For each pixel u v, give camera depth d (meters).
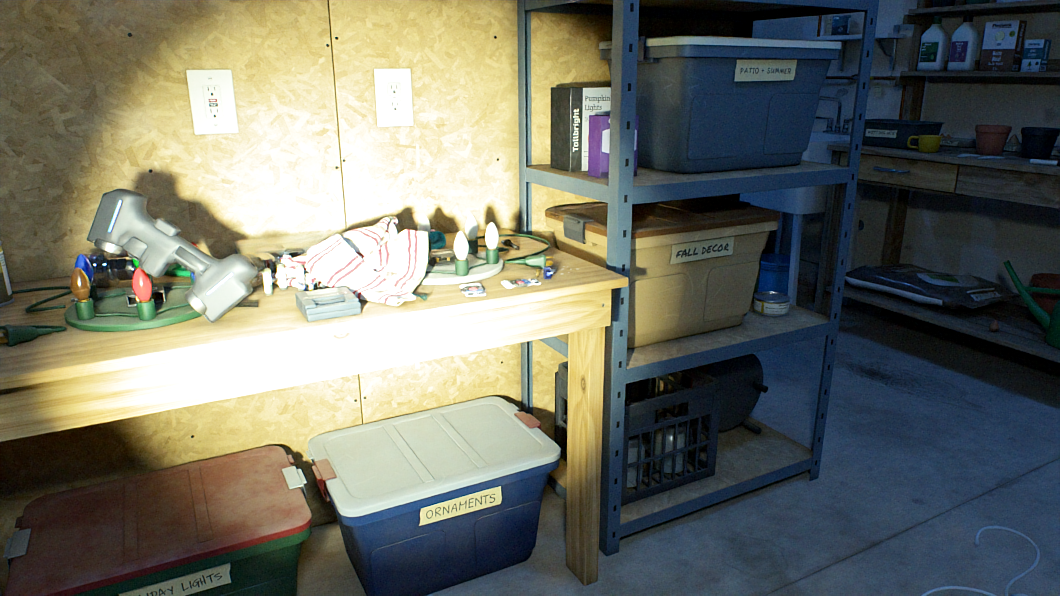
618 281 1.436
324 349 1.214
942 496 2.040
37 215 1.424
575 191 1.676
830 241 3.251
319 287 1.386
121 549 1.332
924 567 1.744
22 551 1.311
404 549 1.570
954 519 1.932
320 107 1.630
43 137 1.395
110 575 1.259
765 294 2.083
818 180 1.803
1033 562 1.754
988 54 2.884
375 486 1.543
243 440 1.749
